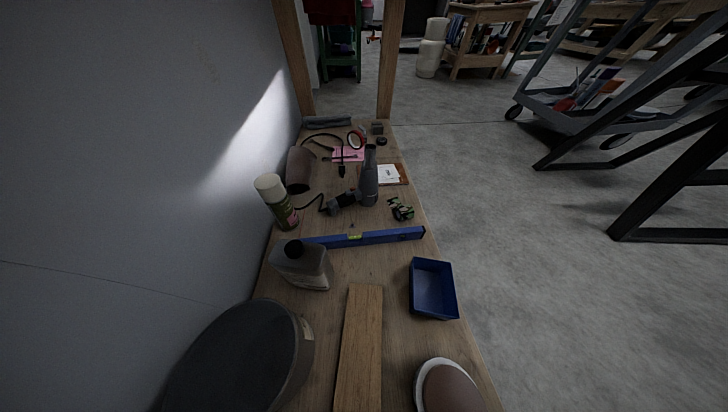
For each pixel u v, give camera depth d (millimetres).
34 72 213
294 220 578
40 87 214
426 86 2192
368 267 524
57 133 218
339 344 410
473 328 622
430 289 486
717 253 837
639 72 2303
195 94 385
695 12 2177
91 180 234
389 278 505
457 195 1026
